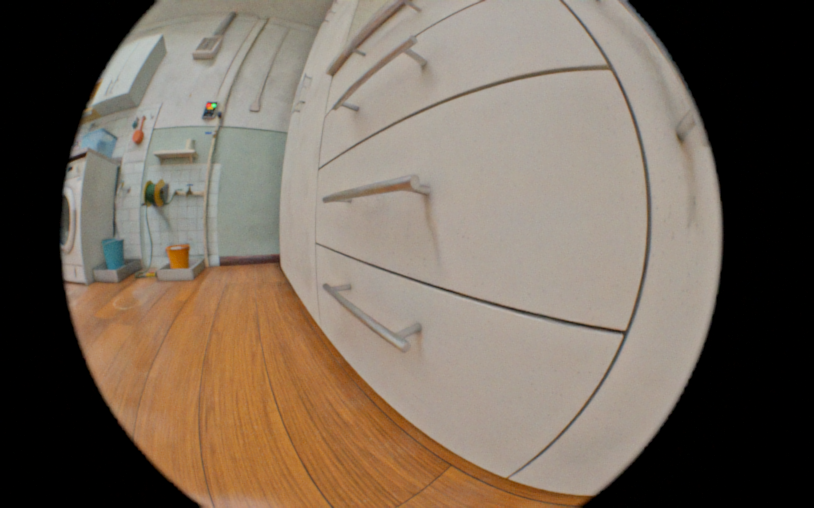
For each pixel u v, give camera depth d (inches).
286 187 34.21
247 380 11.33
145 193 20.88
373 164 10.08
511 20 3.05
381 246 9.65
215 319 19.21
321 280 17.24
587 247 3.09
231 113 40.96
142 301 12.35
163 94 18.30
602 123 2.23
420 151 7.45
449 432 5.84
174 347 9.70
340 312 14.14
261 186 53.23
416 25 6.75
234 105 40.83
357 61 12.09
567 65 2.40
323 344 20.48
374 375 10.77
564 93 2.88
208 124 36.25
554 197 3.79
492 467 3.40
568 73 2.51
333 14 25.50
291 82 52.29
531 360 3.97
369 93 10.46
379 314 9.98
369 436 8.68
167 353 8.11
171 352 8.70
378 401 12.52
